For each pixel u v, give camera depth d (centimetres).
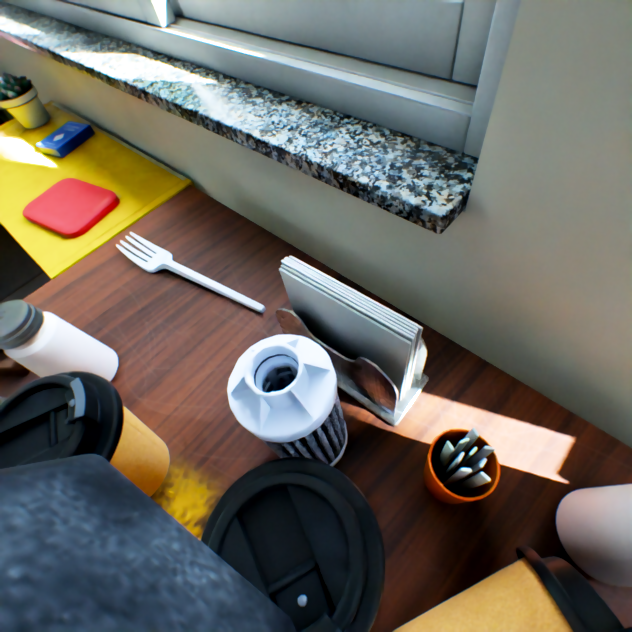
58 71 72.5
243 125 36.9
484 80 25.0
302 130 35.0
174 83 44.4
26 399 23.3
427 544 25.6
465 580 24.3
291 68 36.1
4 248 172.0
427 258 36.0
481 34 26.6
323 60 36.0
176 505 29.1
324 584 16.6
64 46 57.0
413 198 27.7
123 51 52.6
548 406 29.7
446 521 26.2
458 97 29.2
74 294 43.6
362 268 45.9
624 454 27.1
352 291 24.7
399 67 32.6
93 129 76.9
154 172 64.9
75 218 58.7
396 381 28.3
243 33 42.6
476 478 21.3
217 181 57.6
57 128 79.3
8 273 161.8
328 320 28.2
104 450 21.4
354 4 31.4
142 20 48.6
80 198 61.6
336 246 46.5
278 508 18.6
